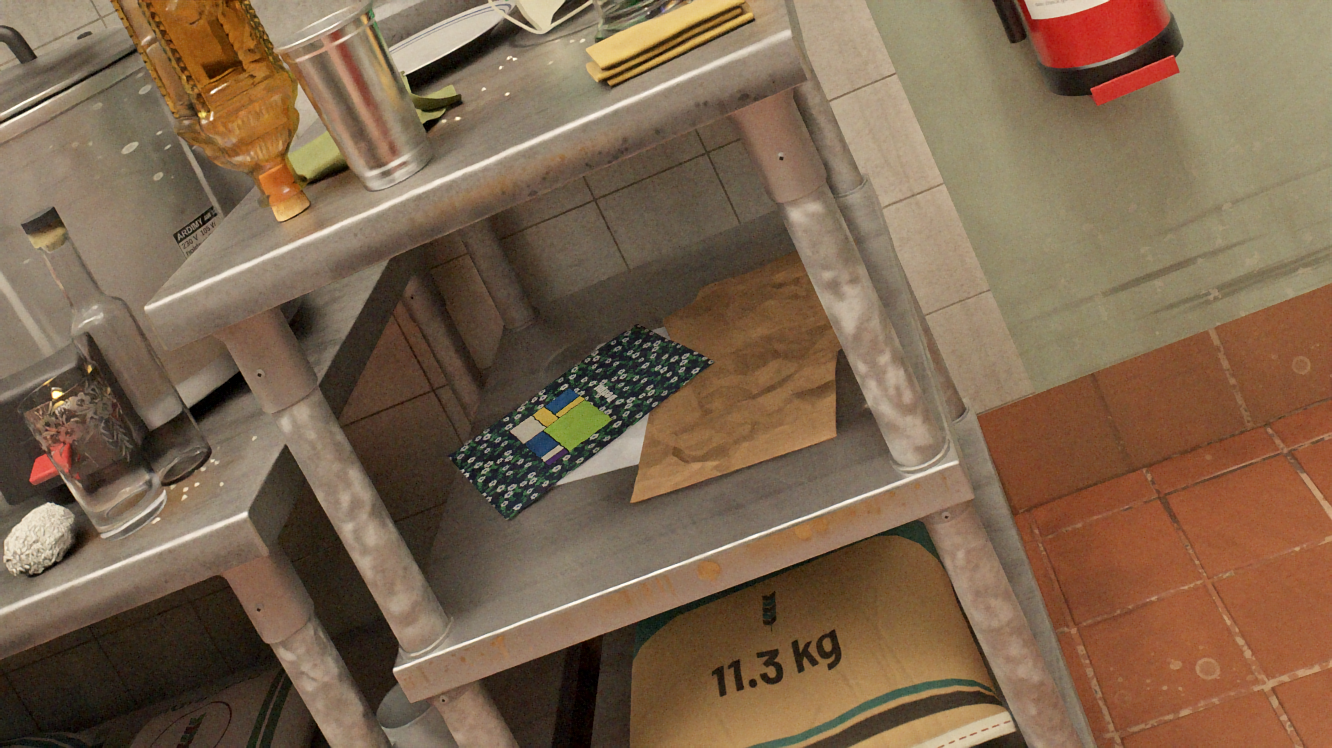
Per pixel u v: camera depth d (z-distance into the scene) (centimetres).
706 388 123.4
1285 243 159.0
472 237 155.8
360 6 99.7
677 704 117.8
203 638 179.8
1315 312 160.9
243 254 97.6
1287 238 158.9
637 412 125.1
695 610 128.3
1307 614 136.0
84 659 181.5
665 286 151.0
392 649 165.9
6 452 115.5
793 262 141.3
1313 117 155.3
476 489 126.0
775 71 89.6
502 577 109.9
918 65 156.2
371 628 172.5
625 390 130.8
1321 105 154.9
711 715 115.2
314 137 128.8
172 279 100.3
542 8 124.2
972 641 117.5
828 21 155.6
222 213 127.8
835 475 102.7
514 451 129.5
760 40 89.7
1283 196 157.7
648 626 131.4
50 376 114.5
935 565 125.8
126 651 180.9
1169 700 133.6
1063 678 116.2
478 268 157.1
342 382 122.7
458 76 125.3
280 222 101.8
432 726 136.1
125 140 120.9
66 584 102.3
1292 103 155.1
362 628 173.4
